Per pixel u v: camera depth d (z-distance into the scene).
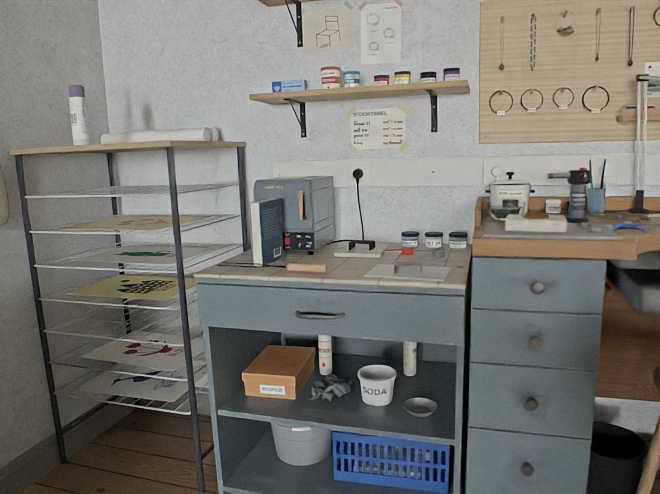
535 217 1.220
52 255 1.862
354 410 1.526
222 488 1.594
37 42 1.761
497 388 1.257
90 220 1.986
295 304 1.374
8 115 1.663
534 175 1.649
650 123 1.542
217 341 1.546
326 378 1.693
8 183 1.673
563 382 1.207
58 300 1.727
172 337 2.022
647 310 0.954
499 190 1.547
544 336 1.200
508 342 1.228
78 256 1.986
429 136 1.760
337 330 1.352
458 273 1.344
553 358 1.203
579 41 1.557
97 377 1.944
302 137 1.889
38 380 1.808
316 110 1.858
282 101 1.807
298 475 1.638
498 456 1.289
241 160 1.926
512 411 1.257
